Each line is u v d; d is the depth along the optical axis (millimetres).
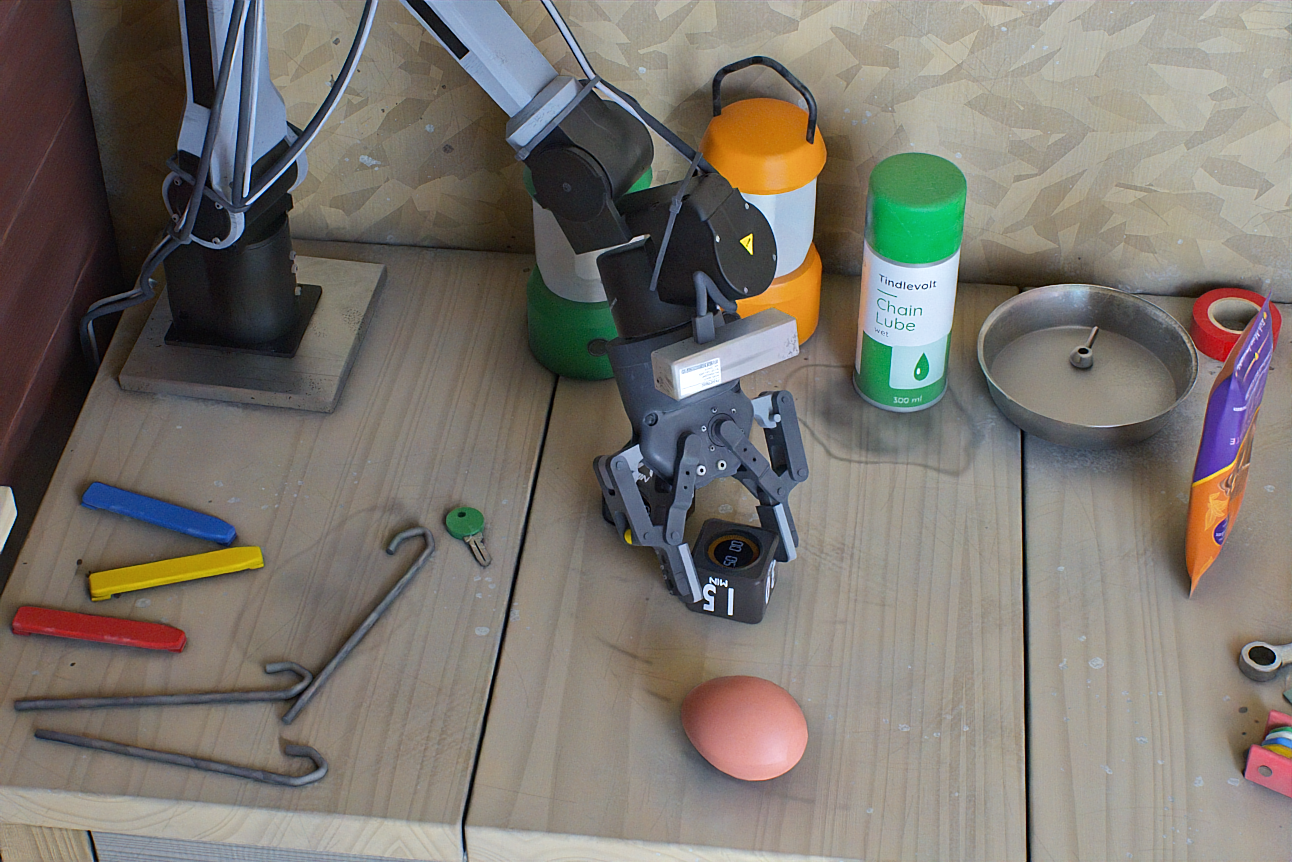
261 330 1663
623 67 1656
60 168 1679
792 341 1420
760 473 1480
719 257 1388
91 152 1744
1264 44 1586
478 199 1747
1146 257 1713
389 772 1399
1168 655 1465
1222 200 1673
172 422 1632
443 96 1690
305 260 1745
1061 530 1548
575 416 1634
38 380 1664
